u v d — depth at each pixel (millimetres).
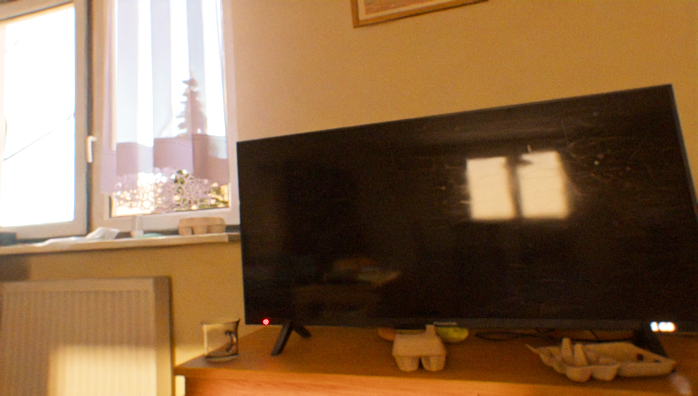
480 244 975
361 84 1415
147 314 1453
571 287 909
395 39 1396
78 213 1860
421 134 1046
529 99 1247
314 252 1096
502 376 785
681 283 852
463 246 986
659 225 874
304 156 1136
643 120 904
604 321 884
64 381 1526
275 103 1506
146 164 1380
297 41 1508
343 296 1059
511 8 1294
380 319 1025
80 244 1510
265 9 1566
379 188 1063
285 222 1130
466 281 975
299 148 1143
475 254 976
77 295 1549
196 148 1272
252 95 1539
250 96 1541
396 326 916
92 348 1500
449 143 1023
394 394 823
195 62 1311
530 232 946
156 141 1301
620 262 887
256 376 899
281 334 1056
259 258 1141
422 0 1377
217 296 1487
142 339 1441
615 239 894
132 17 1402
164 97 1319
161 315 1467
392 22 1407
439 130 1034
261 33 1559
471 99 1299
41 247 1564
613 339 987
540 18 1264
